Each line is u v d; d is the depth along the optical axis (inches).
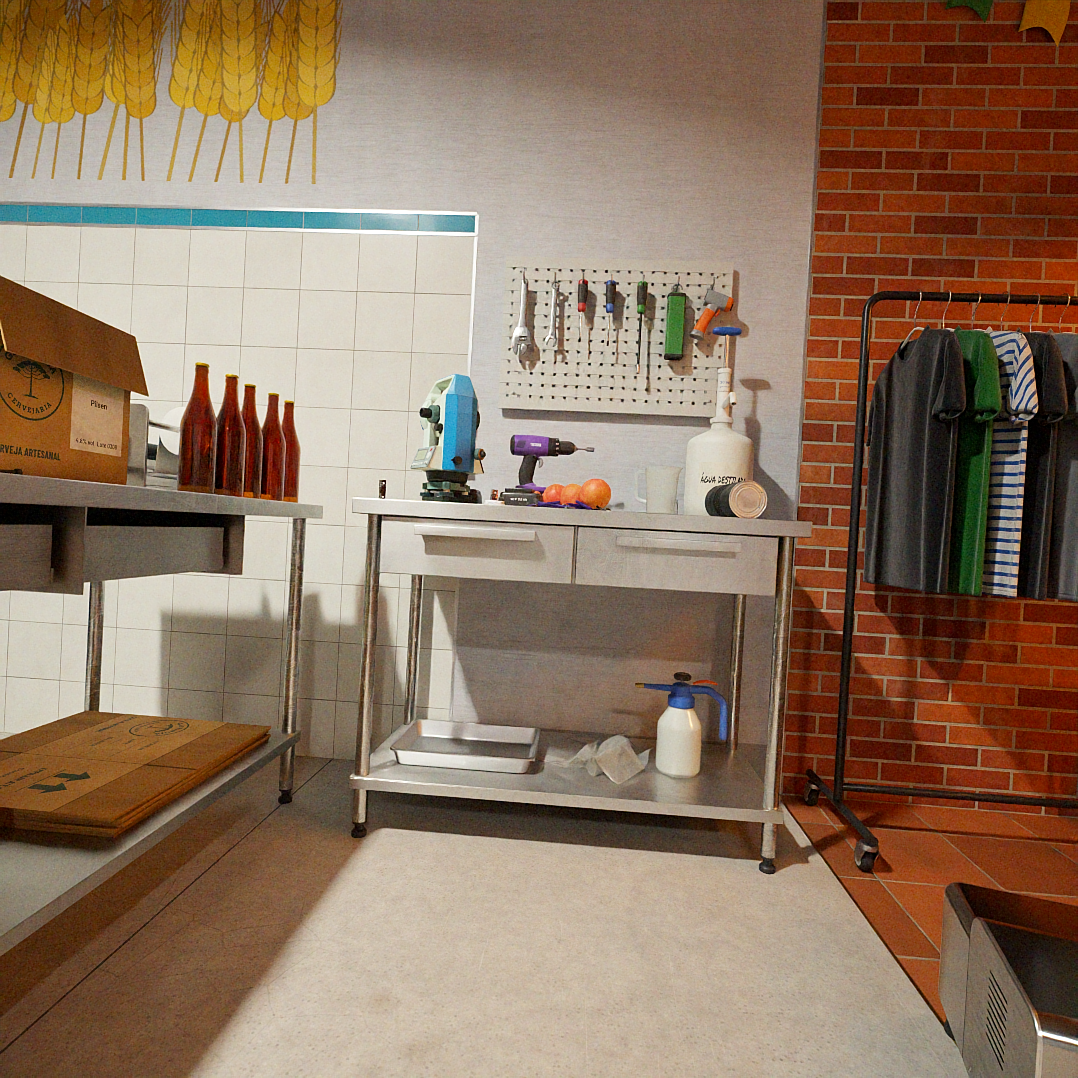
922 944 52.52
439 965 46.86
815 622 81.78
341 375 85.60
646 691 83.25
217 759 59.81
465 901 55.02
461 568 63.30
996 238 79.99
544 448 76.08
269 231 86.11
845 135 81.10
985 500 61.90
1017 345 61.92
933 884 62.08
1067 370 63.28
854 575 70.66
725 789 66.78
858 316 81.16
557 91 83.44
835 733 81.72
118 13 87.23
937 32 80.28
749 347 82.07
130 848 46.07
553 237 83.61
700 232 82.37
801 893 59.19
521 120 83.78
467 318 84.43
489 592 84.50
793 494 81.84
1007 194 79.87
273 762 83.64
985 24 79.90
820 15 81.20
